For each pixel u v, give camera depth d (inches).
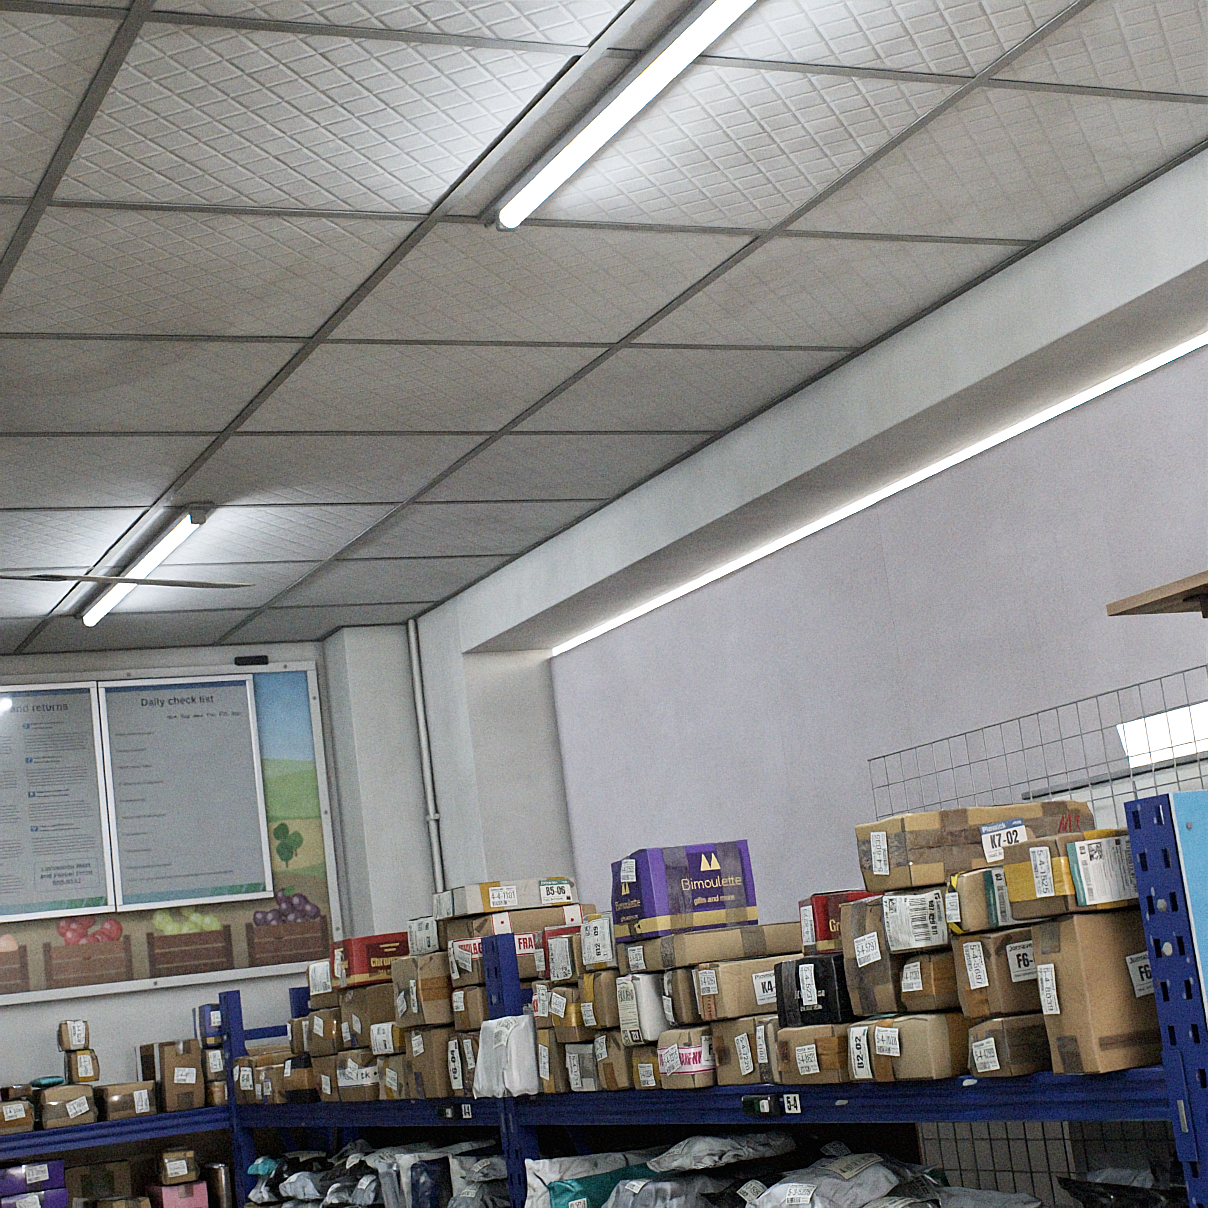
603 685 251.08
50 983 256.39
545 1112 165.79
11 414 167.43
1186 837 100.52
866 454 184.43
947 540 188.84
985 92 128.51
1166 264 145.84
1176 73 129.23
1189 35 123.96
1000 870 113.34
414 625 271.99
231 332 154.81
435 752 268.17
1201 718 161.10
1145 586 165.83
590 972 155.42
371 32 110.62
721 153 132.84
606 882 252.18
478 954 176.77
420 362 167.25
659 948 145.92
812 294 162.62
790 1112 132.69
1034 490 177.67
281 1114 225.83
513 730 260.34
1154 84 130.48
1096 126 136.10
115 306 146.42
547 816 259.84
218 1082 244.75
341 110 119.82
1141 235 147.99
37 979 255.88
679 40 114.12
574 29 113.38
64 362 156.66
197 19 106.89
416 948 188.14
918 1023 117.62
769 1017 136.99
